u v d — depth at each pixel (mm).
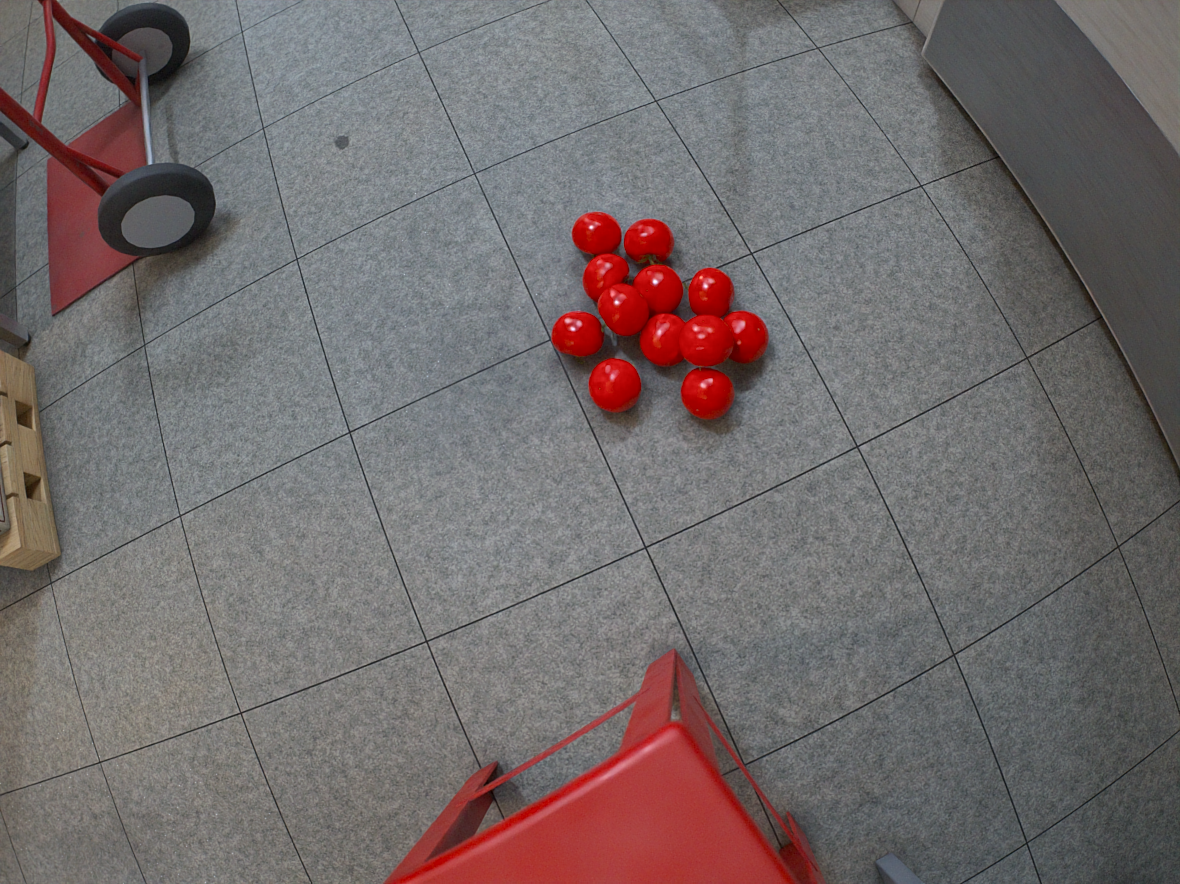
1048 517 883
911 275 986
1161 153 663
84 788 909
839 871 801
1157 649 816
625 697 887
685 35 1126
